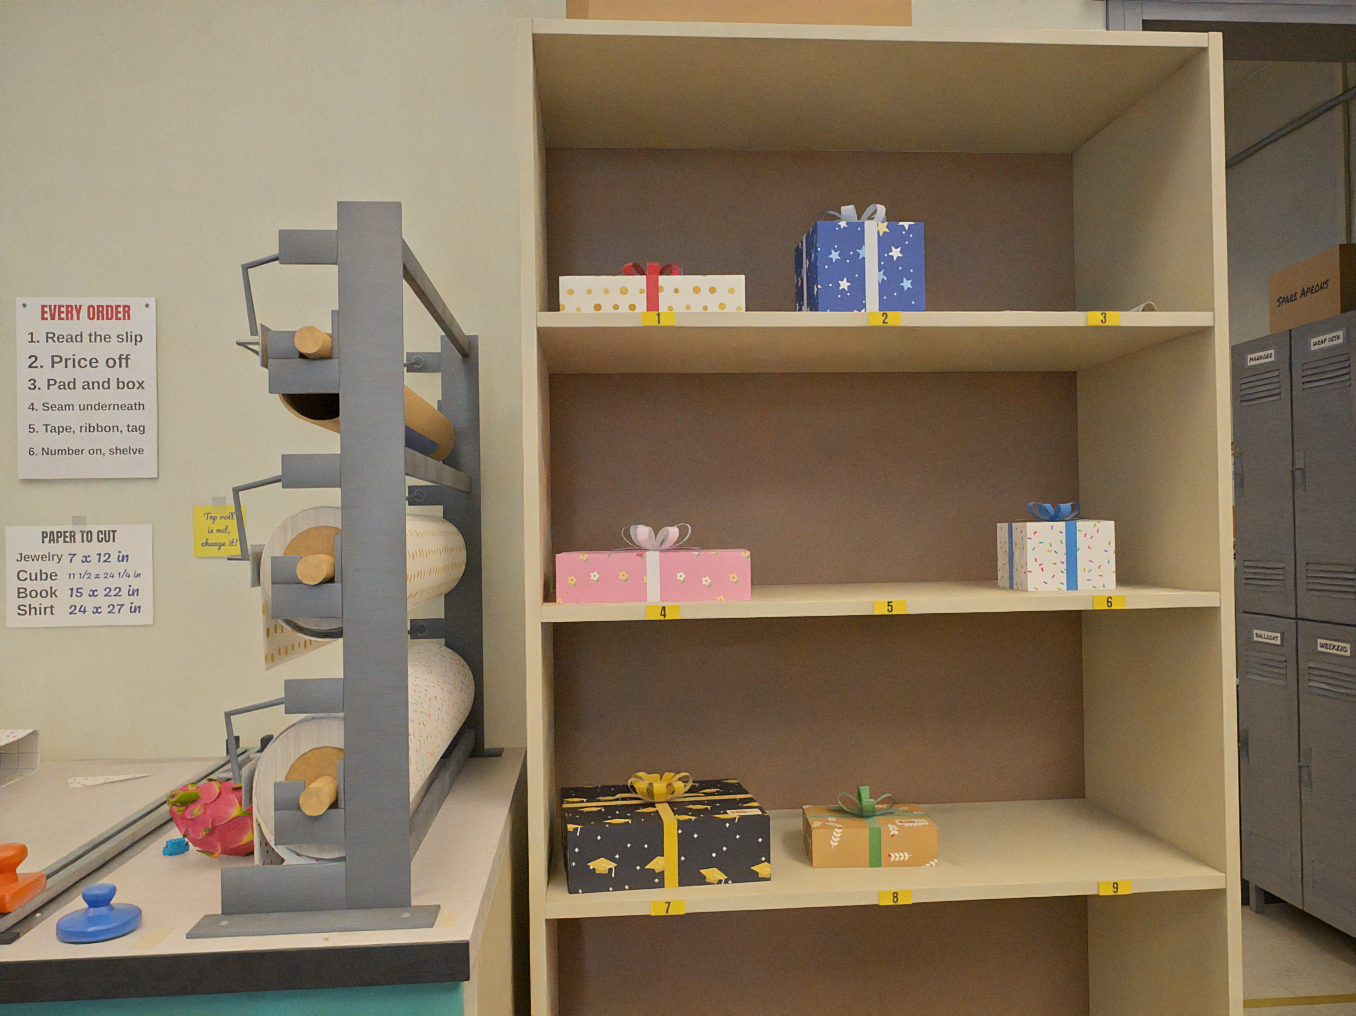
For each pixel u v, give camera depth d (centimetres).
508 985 125.2
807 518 170.2
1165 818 149.0
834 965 169.7
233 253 164.5
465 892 99.4
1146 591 138.8
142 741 162.6
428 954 87.5
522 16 168.4
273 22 165.4
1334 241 364.3
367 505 94.4
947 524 172.0
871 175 171.6
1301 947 314.3
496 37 168.1
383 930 90.2
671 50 134.4
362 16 166.5
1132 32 135.1
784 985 169.0
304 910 93.6
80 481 162.3
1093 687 169.8
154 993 85.8
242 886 93.2
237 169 164.7
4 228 161.9
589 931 166.7
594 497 167.5
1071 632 173.4
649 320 129.3
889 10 139.4
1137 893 157.0
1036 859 142.0
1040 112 156.7
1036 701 172.8
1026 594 136.8
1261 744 333.9
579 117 155.7
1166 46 135.6
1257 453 333.6
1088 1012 172.9
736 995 168.4
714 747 168.6
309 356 93.3
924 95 149.8
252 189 164.9
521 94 128.8
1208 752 138.3
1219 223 135.6
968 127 162.1
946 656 171.7
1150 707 152.5
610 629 167.5
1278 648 324.9
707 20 135.0
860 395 171.1
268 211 165.0
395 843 94.3
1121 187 158.5
